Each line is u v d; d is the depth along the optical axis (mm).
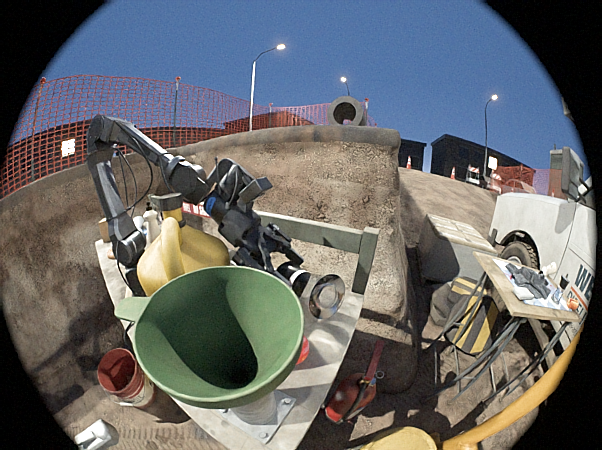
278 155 1133
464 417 368
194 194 296
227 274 150
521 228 858
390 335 864
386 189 851
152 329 93
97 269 938
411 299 1247
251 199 289
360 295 424
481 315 747
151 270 210
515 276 389
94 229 943
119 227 279
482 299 771
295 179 1087
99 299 832
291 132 999
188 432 453
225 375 128
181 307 126
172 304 121
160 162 255
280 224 482
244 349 144
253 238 322
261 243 315
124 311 83
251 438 134
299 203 1091
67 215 663
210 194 309
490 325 678
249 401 60
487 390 436
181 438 403
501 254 1207
